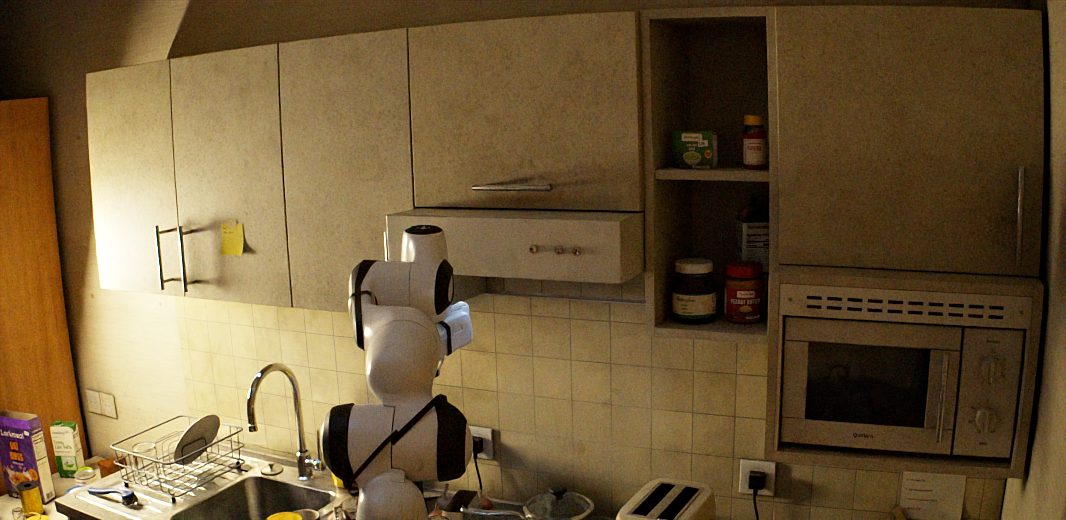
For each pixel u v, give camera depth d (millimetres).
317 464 2447
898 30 1469
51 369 2918
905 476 1893
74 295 2974
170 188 2235
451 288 1646
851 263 1580
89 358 2997
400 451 1246
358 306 1474
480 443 2302
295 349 2539
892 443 1538
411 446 1248
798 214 1605
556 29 1730
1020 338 1412
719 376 2038
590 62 1715
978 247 1477
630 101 1697
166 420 2864
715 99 1920
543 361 2216
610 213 1738
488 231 1743
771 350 1593
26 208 2789
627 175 1726
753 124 1681
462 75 1830
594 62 1711
